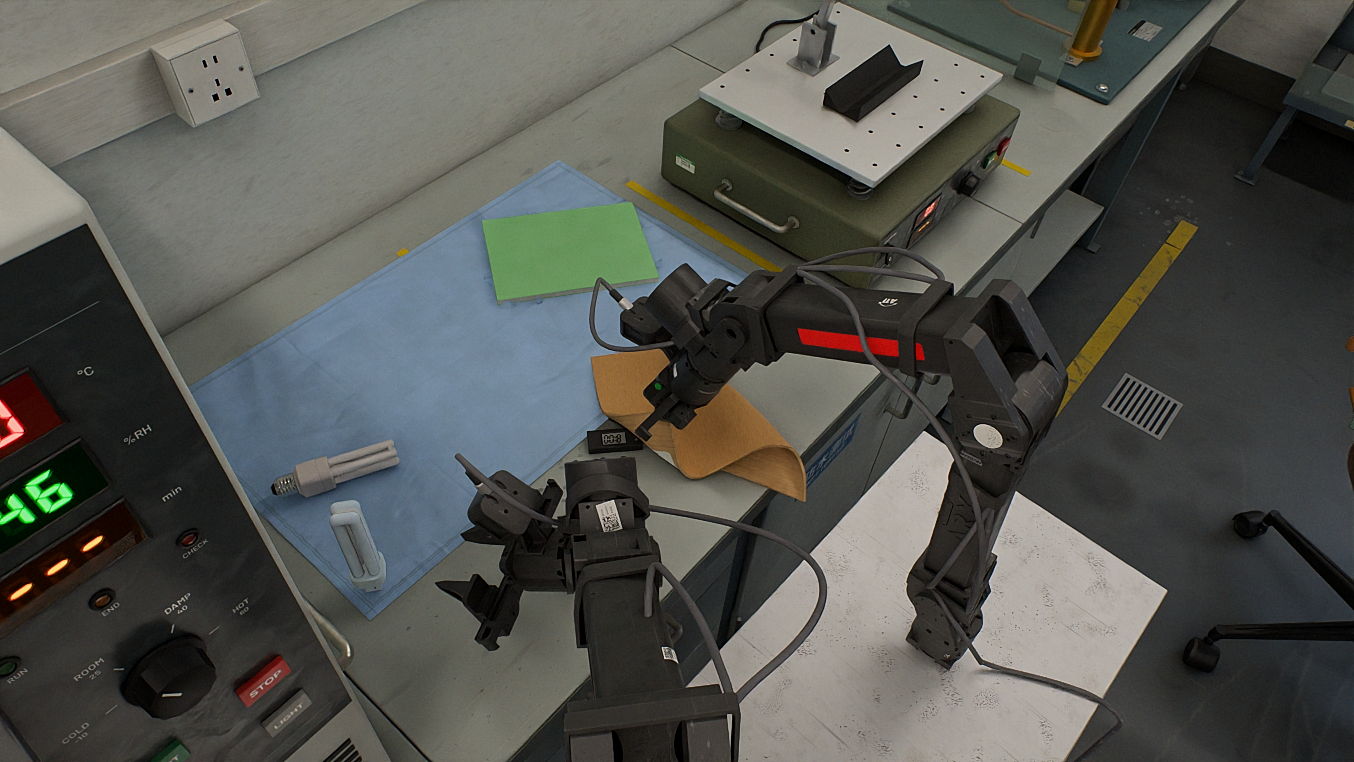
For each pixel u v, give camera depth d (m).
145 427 0.409
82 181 1.043
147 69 1.007
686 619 1.321
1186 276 2.597
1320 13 2.931
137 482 0.422
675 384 0.985
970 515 0.810
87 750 0.493
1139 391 2.310
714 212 1.429
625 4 1.605
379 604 0.986
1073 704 0.962
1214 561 2.007
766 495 1.107
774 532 1.432
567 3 1.493
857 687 0.962
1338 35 2.835
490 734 0.906
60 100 0.955
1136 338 2.430
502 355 1.219
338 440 1.119
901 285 1.346
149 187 1.108
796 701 0.949
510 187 1.442
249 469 1.086
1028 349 0.748
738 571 1.438
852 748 0.922
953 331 0.689
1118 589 1.052
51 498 0.389
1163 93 2.267
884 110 1.318
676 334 0.924
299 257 1.345
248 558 0.511
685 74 1.671
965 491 0.789
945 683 0.970
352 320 1.245
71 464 0.388
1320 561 1.868
